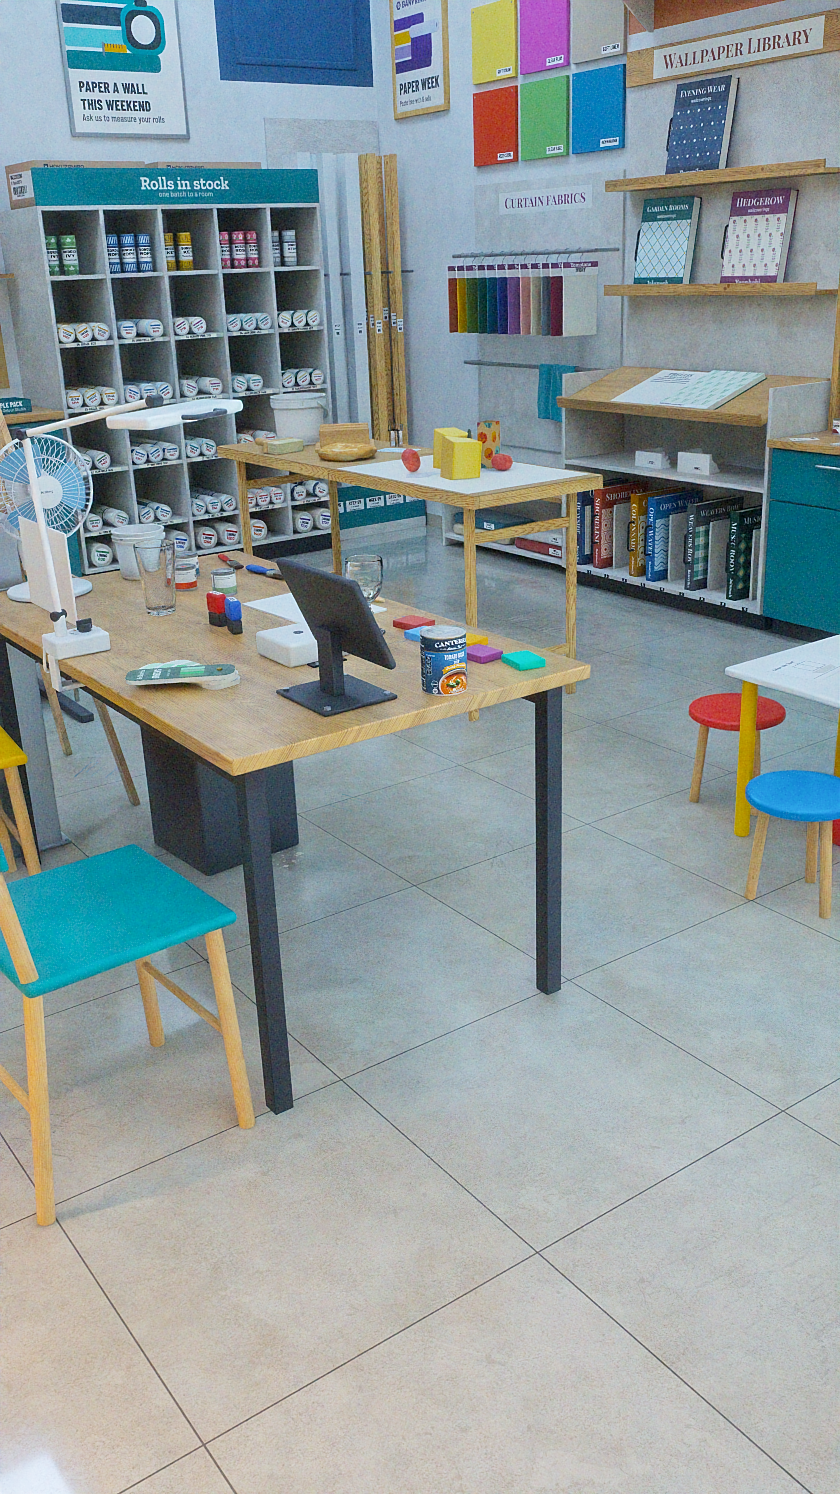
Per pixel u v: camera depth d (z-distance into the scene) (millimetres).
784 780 3136
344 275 7128
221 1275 2063
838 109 4920
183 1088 2538
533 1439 1756
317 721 2287
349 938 3076
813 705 4507
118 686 2523
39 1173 2151
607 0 5701
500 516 6999
